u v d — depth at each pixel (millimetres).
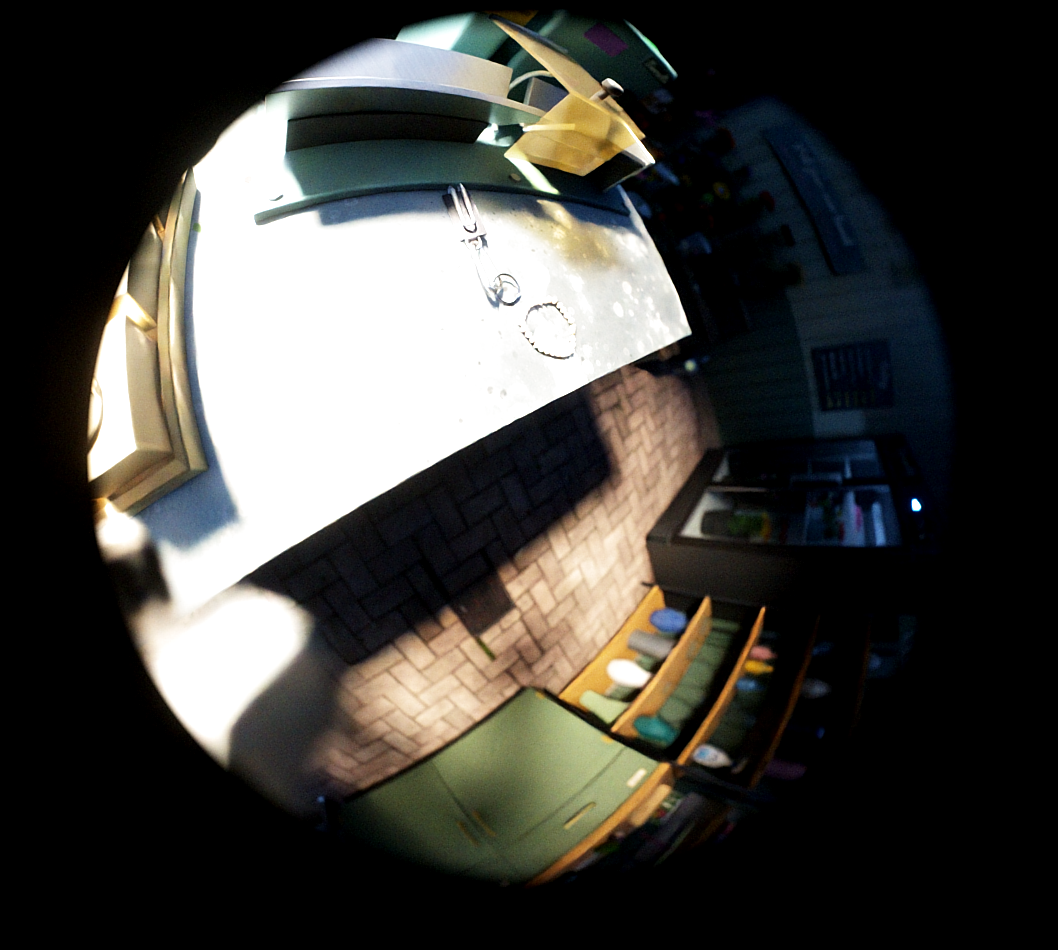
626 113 1368
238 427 129
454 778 729
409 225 197
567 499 1508
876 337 995
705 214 1460
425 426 209
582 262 321
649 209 1448
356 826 399
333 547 872
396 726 876
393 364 195
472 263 234
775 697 853
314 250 152
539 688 1349
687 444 2364
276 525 142
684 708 1133
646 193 1439
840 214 766
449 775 746
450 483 1155
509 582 1286
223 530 117
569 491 1518
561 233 304
